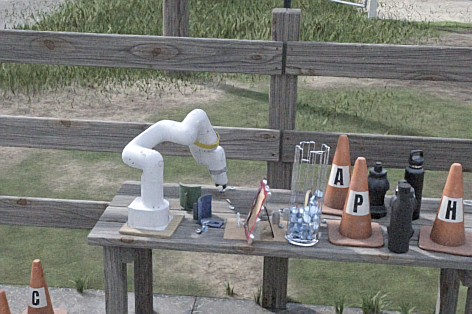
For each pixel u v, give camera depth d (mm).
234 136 3027
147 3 12482
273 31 2895
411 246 2553
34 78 7381
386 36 10073
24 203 3228
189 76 7650
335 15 11116
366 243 2540
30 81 7257
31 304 3089
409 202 2448
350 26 10805
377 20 11129
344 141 2773
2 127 3120
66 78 7346
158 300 3348
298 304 3340
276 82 2961
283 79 2954
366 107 6545
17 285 3456
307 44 2872
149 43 2935
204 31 10330
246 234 2577
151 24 10515
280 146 3049
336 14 11846
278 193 2996
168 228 2622
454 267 2470
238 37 8993
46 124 3095
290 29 2885
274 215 2683
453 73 2851
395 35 9850
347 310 3300
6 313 2837
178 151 3074
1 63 7843
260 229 2648
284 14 2869
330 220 2720
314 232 2644
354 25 11038
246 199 2930
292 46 2880
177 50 2933
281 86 2964
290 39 2898
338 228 2653
